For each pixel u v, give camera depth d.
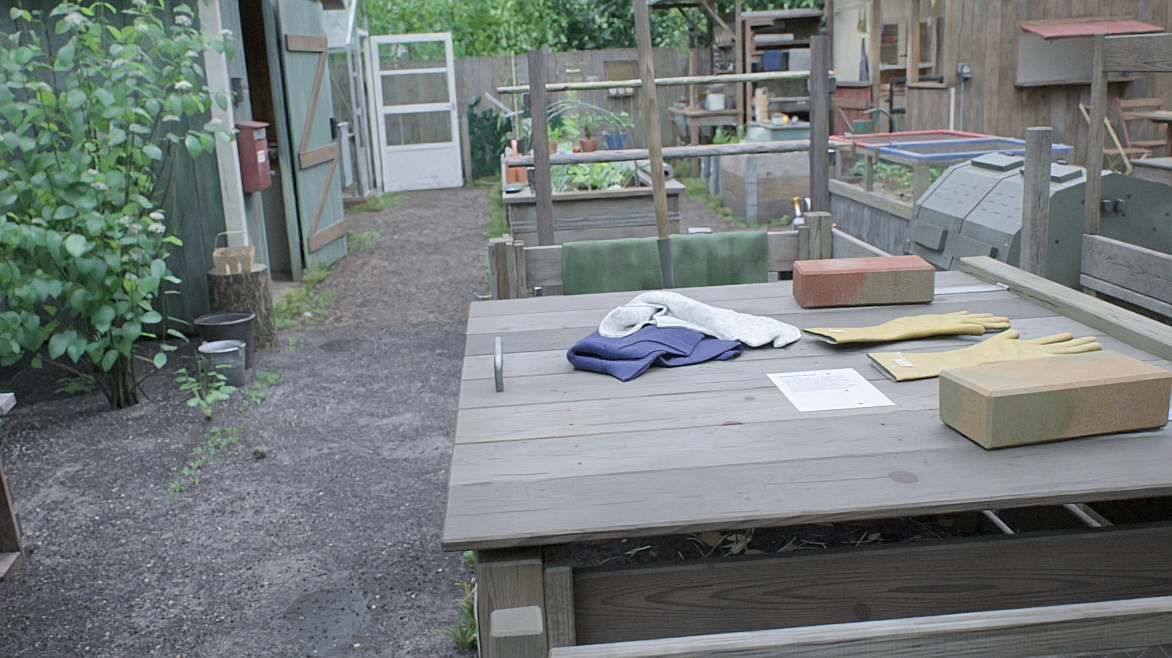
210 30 5.854
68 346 4.654
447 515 1.138
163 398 5.082
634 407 1.463
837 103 13.385
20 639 2.907
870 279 1.950
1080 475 1.155
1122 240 2.922
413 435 4.380
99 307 4.668
